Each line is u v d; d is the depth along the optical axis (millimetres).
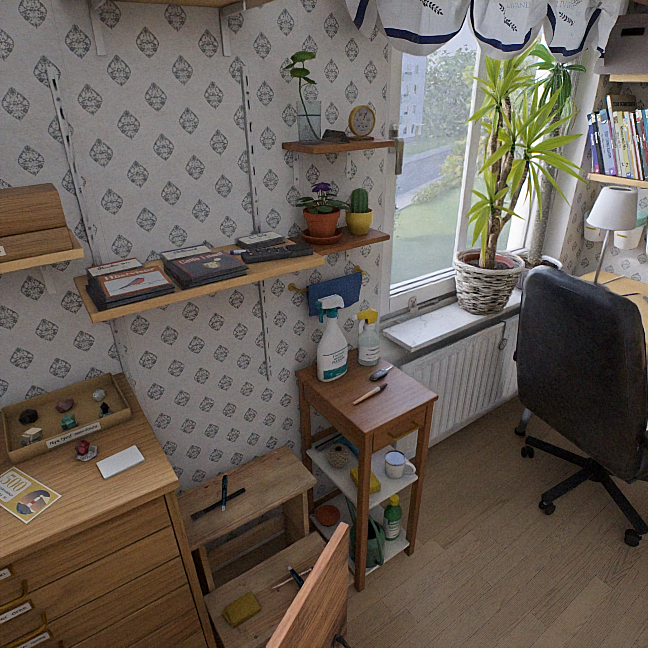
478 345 1877
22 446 863
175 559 893
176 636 987
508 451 2107
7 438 851
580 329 1268
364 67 1173
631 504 1814
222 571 1590
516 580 1542
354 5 1029
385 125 1284
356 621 1431
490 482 1942
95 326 1029
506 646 1350
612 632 1372
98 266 952
